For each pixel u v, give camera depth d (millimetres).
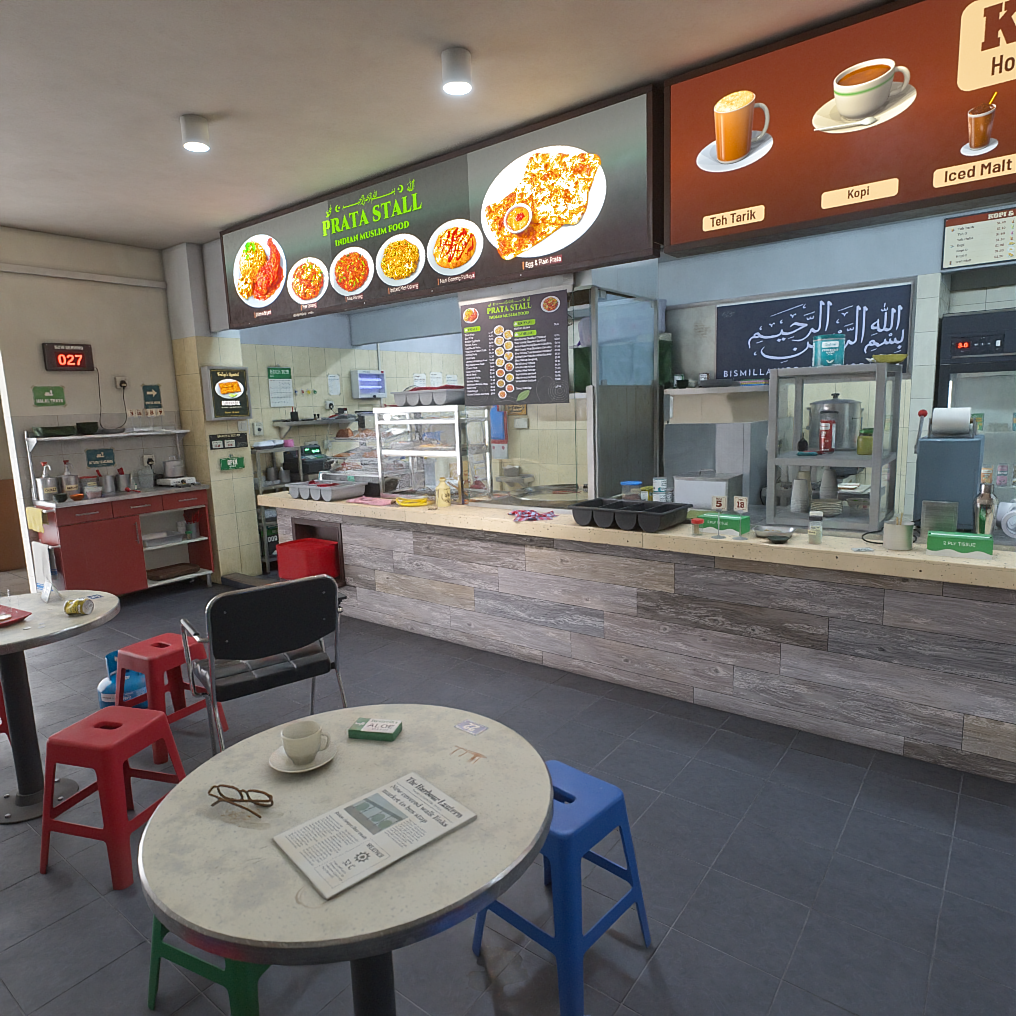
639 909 1795
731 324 4788
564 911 1599
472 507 4057
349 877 1043
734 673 3094
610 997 1671
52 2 2215
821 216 2590
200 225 4909
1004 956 1746
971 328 3971
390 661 3920
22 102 2904
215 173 3854
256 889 1034
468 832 1152
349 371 7256
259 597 2506
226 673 2645
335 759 1408
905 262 4096
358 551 4619
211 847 1138
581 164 3163
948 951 1768
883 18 2380
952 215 3923
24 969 1821
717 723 3038
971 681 2528
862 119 2463
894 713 2706
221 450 5733
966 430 2764
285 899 1011
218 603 2420
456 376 8620
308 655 2828
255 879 1056
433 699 3394
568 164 3204
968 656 2522
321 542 4949
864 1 2381
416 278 3900
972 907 1914
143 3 2238
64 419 5132
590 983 1711
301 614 2628
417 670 3772
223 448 5737
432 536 4160
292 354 6681
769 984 1689
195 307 5472
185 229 5001
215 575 5859
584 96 3047
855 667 2771
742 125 2714
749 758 2737
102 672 3916
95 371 5280
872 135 2451
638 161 2994
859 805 2402
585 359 5220
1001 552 2504
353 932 942
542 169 3293
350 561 4689
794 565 2860
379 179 3954
